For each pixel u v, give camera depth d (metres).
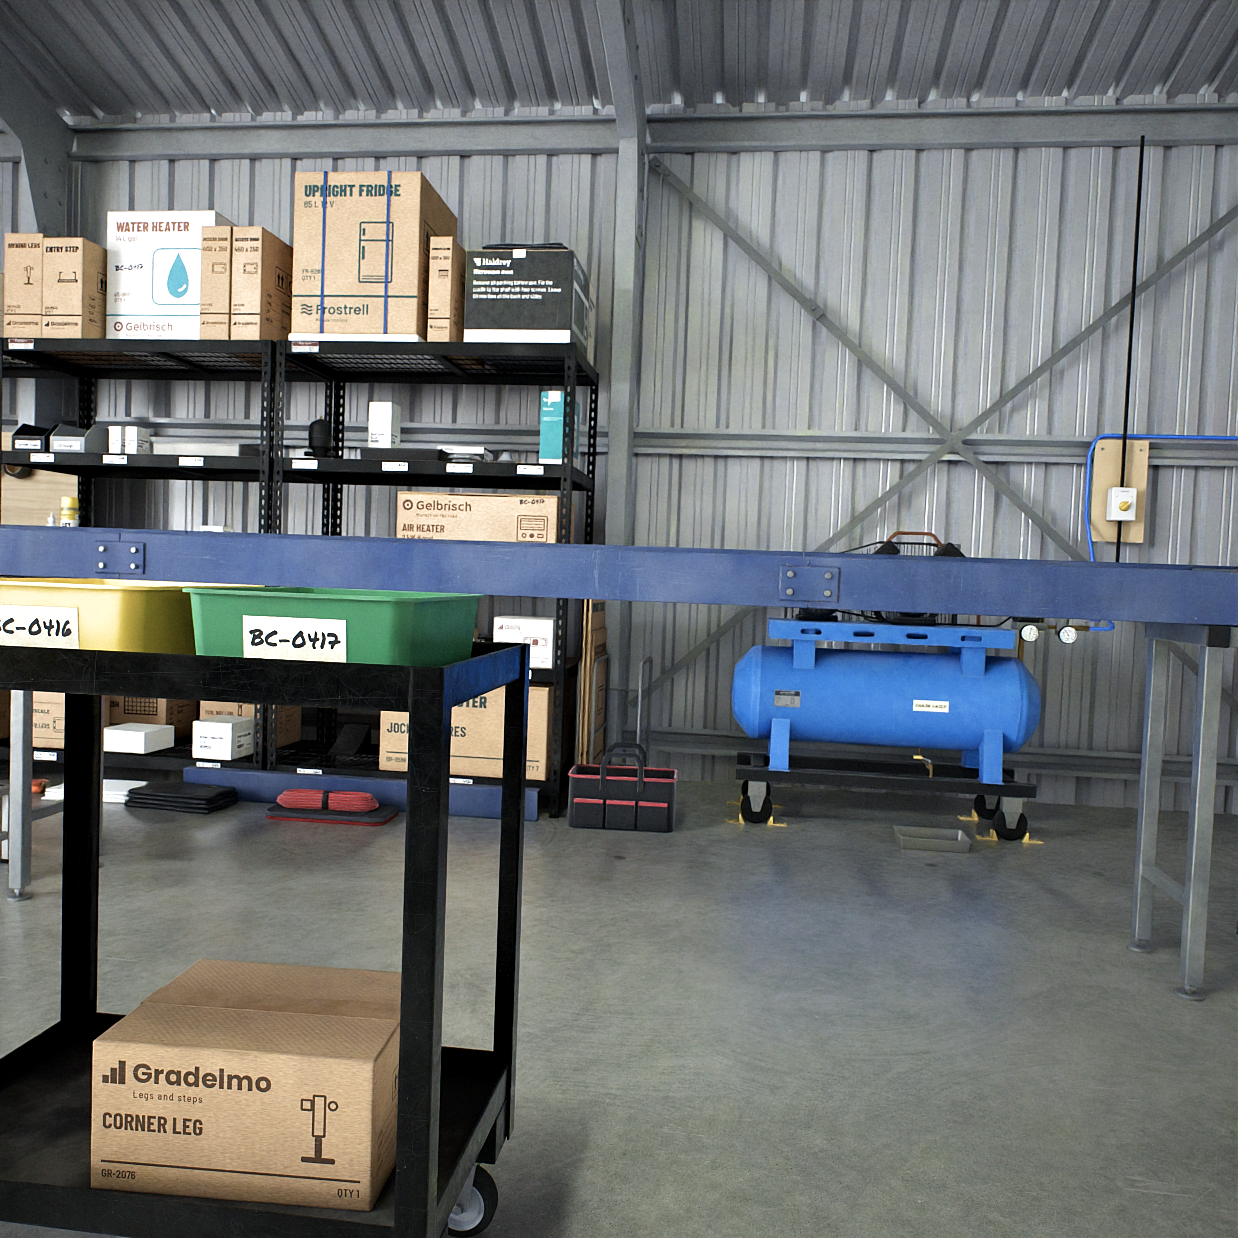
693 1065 1.973
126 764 4.154
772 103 4.599
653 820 3.752
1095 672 4.526
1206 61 4.200
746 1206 1.534
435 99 4.769
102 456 4.114
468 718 3.986
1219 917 3.017
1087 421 4.483
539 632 3.949
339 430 4.602
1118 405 4.464
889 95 4.544
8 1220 1.133
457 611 1.290
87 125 4.944
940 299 4.541
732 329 4.667
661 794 3.759
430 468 3.944
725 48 4.310
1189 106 4.316
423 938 1.055
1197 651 4.466
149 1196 1.183
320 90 4.726
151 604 1.176
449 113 4.788
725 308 4.687
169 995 1.314
